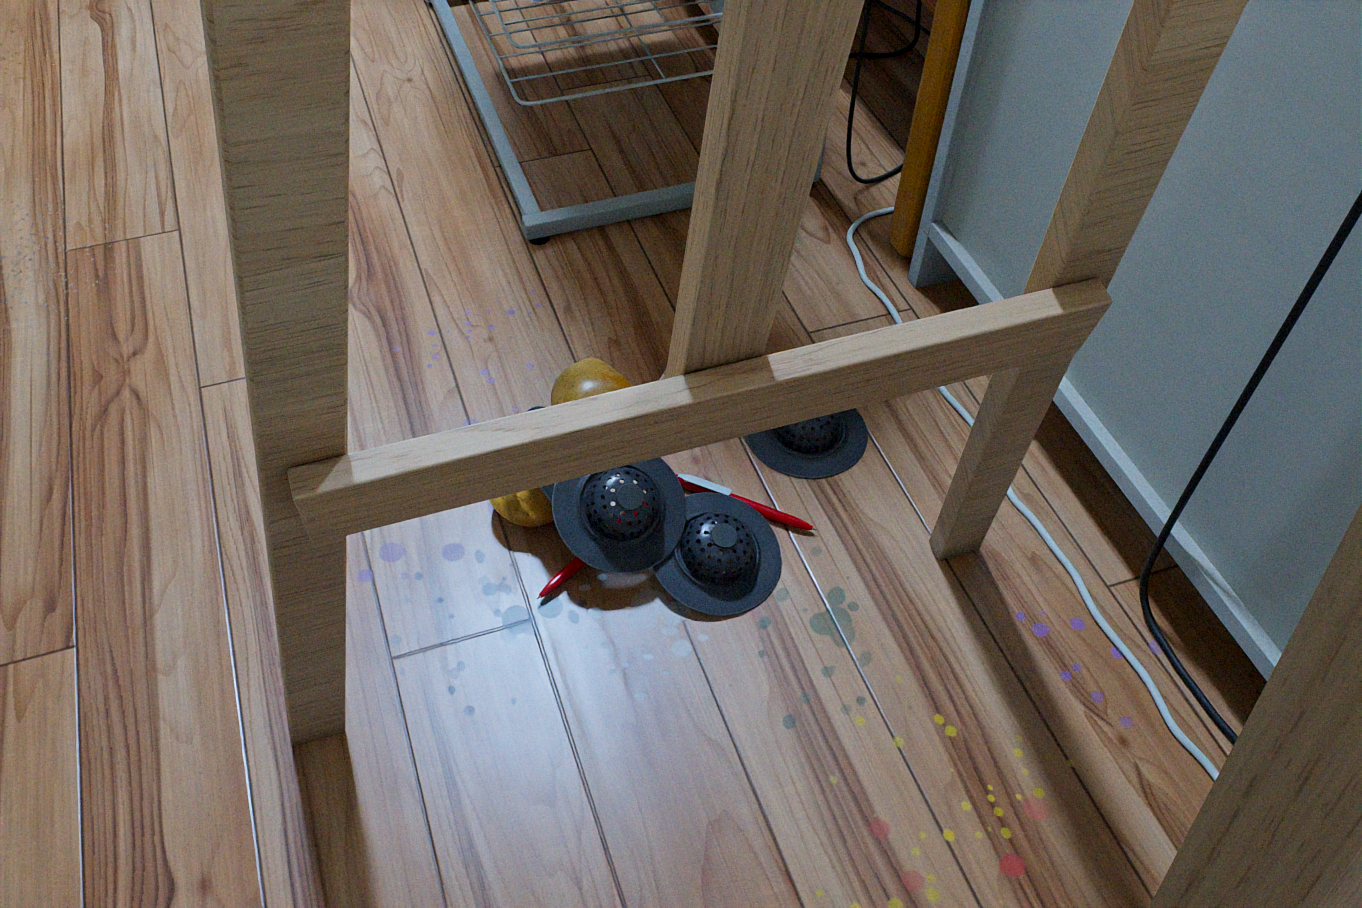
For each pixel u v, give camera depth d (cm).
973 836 84.2
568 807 85.1
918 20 147.4
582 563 97.9
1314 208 71.7
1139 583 98.6
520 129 139.4
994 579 98.6
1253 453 82.0
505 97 143.7
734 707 90.5
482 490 57.9
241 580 97.4
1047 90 94.3
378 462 54.1
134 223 127.0
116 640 93.5
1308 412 76.2
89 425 108.2
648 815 84.8
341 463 53.9
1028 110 97.4
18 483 103.6
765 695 91.2
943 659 93.5
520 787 86.0
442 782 86.2
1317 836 23.7
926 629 95.3
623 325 117.9
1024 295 62.0
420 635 94.2
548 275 122.6
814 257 125.1
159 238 125.5
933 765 87.6
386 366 113.6
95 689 90.7
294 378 48.0
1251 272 78.0
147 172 132.9
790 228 50.2
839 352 59.2
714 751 88.1
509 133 138.9
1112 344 94.3
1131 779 87.2
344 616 70.2
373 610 95.7
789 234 50.6
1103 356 95.9
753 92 42.1
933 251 118.8
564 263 123.9
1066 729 89.7
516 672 92.2
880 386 62.1
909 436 108.8
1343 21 66.5
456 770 86.8
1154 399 91.0
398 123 139.8
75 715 89.2
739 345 57.5
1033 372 71.6
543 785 86.1
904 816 85.0
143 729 88.6
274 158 37.5
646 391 57.2
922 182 116.2
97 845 82.8
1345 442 73.9
